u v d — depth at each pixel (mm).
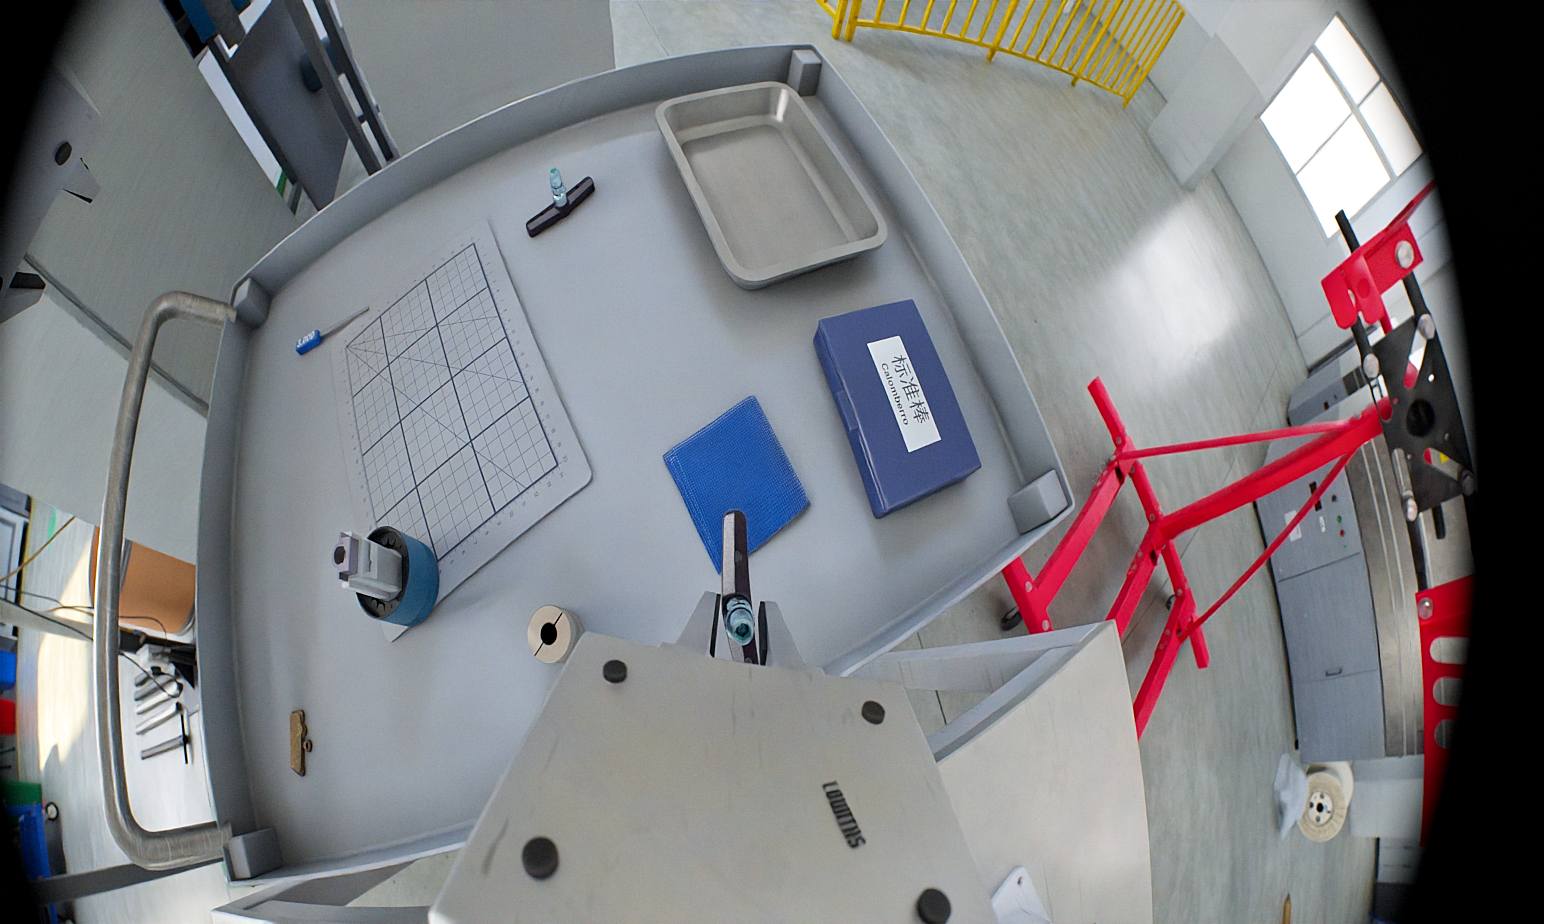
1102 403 1157
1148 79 3289
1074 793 213
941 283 325
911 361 284
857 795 74
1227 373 1576
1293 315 2277
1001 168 1603
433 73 649
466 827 204
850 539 271
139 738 613
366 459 254
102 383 229
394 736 214
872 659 213
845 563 267
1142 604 1103
